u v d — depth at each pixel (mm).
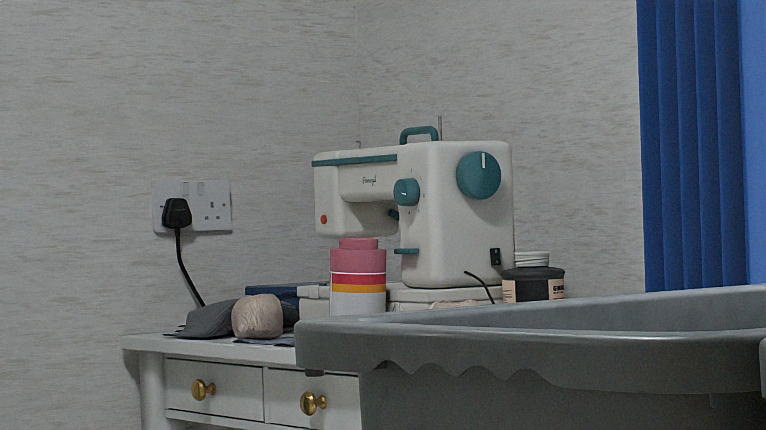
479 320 960
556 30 2904
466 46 3096
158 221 3121
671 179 2504
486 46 3051
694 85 2479
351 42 3358
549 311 995
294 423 2689
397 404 851
